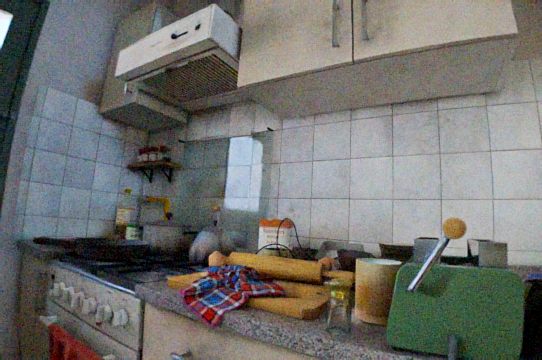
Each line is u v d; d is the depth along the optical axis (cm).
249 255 75.8
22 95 112.7
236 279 59.1
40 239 69.5
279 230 97.6
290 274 68.5
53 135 124.7
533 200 74.3
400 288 36.2
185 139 153.6
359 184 102.0
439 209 87.6
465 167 85.4
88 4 136.9
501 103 82.2
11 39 106.4
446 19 63.9
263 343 47.4
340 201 104.6
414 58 71.0
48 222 122.1
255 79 91.5
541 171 74.1
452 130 88.9
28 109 115.0
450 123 89.5
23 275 108.4
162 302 57.2
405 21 69.2
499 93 82.8
